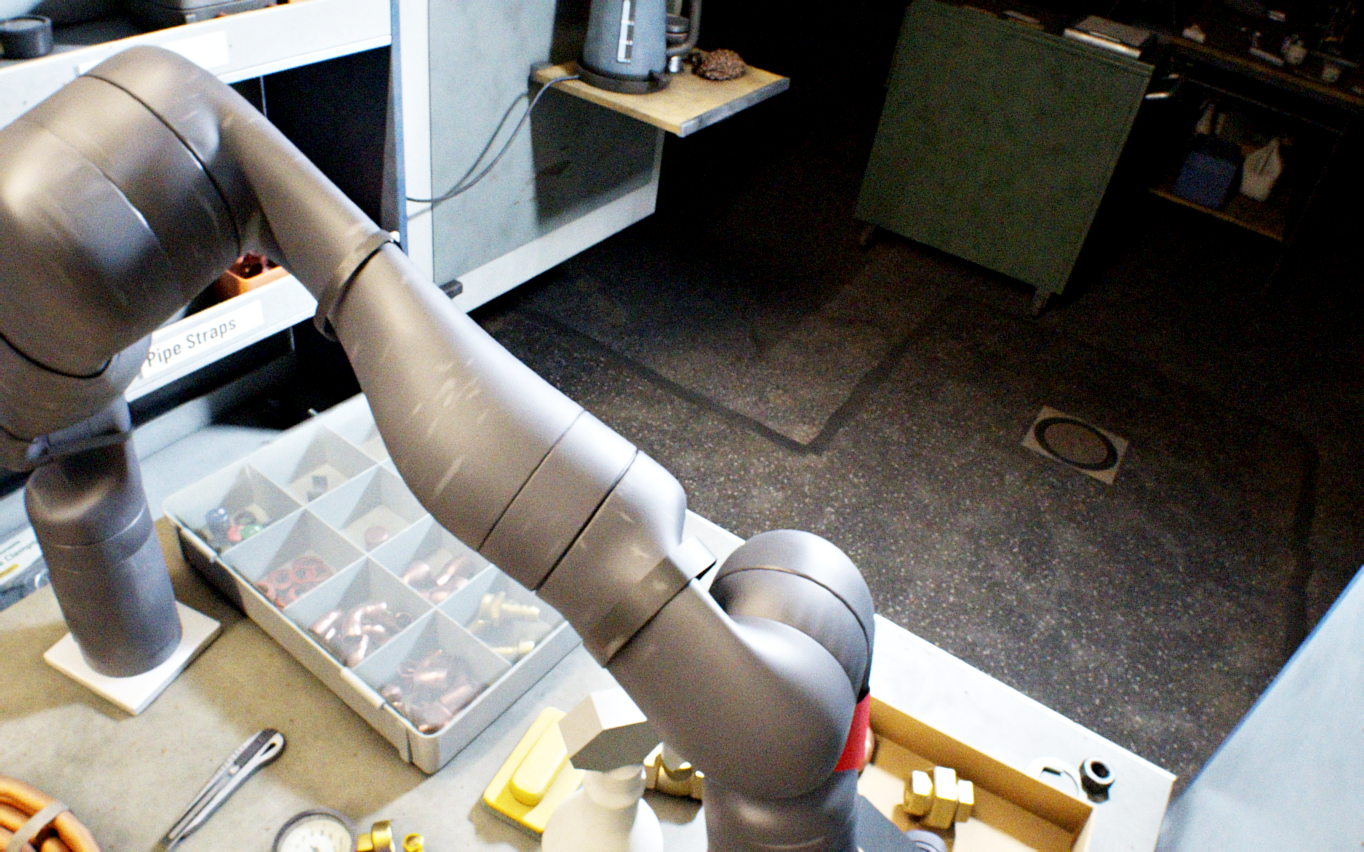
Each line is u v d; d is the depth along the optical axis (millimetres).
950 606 2143
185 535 902
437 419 340
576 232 2169
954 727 921
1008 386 2923
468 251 1861
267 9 889
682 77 1854
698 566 339
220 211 354
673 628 331
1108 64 2788
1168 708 1975
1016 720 936
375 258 357
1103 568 2309
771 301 3165
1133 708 1966
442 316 355
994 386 2913
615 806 606
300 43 933
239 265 1144
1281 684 774
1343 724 605
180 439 1309
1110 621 2166
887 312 3203
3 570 1081
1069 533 2399
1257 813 675
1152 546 2397
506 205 1901
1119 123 2843
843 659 347
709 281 3222
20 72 715
